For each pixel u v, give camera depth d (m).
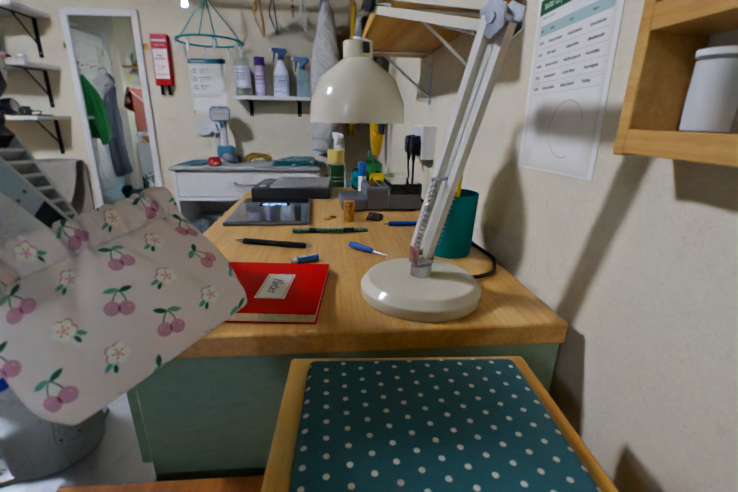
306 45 2.152
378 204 0.888
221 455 0.434
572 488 0.210
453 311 0.409
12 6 1.767
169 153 2.268
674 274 0.308
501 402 0.274
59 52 2.043
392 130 1.650
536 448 0.235
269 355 0.397
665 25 0.251
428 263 0.459
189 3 2.030
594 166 0.400
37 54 2.036
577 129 0.425
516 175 0.568
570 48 0.434
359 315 0.422
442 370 0.308
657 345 0.324
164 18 2.041
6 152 0.239
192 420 0.414
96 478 0.593
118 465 0.617
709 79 0.237
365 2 0.459
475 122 0.353
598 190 0.395
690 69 0.275
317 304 0.417
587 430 0.415
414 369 0.309
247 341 0.382
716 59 0.232
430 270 0.461
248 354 0.388
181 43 2.088
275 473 0.229
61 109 2.134
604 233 0.387
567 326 0.416
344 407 0.267
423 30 0.753
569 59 0.437
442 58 0.922
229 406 0.413
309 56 2.171
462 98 0.350
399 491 0.207
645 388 0.337
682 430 0.301
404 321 0.411
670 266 0.311
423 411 0.264
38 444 0.586
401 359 0.341
